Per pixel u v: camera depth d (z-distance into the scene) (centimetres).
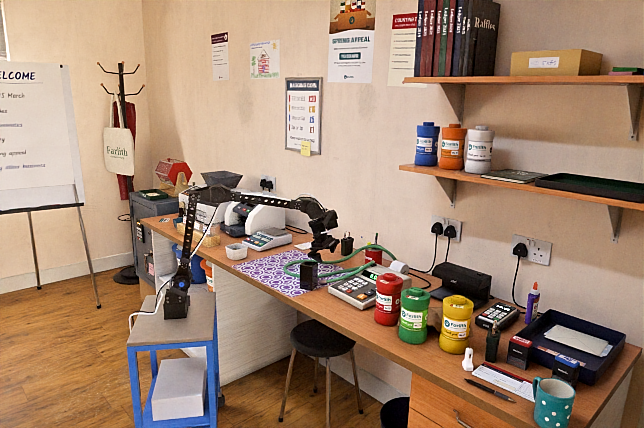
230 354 243.1
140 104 391.2
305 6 233.2
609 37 137.5
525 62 139.0
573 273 155.9
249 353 252.1
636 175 137.8
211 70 309.8
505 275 174.7
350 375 247.9
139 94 389.0
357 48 211.9
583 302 154.8
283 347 269.3
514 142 164.4
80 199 321.3
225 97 301.8
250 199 183.6
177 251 267.8
